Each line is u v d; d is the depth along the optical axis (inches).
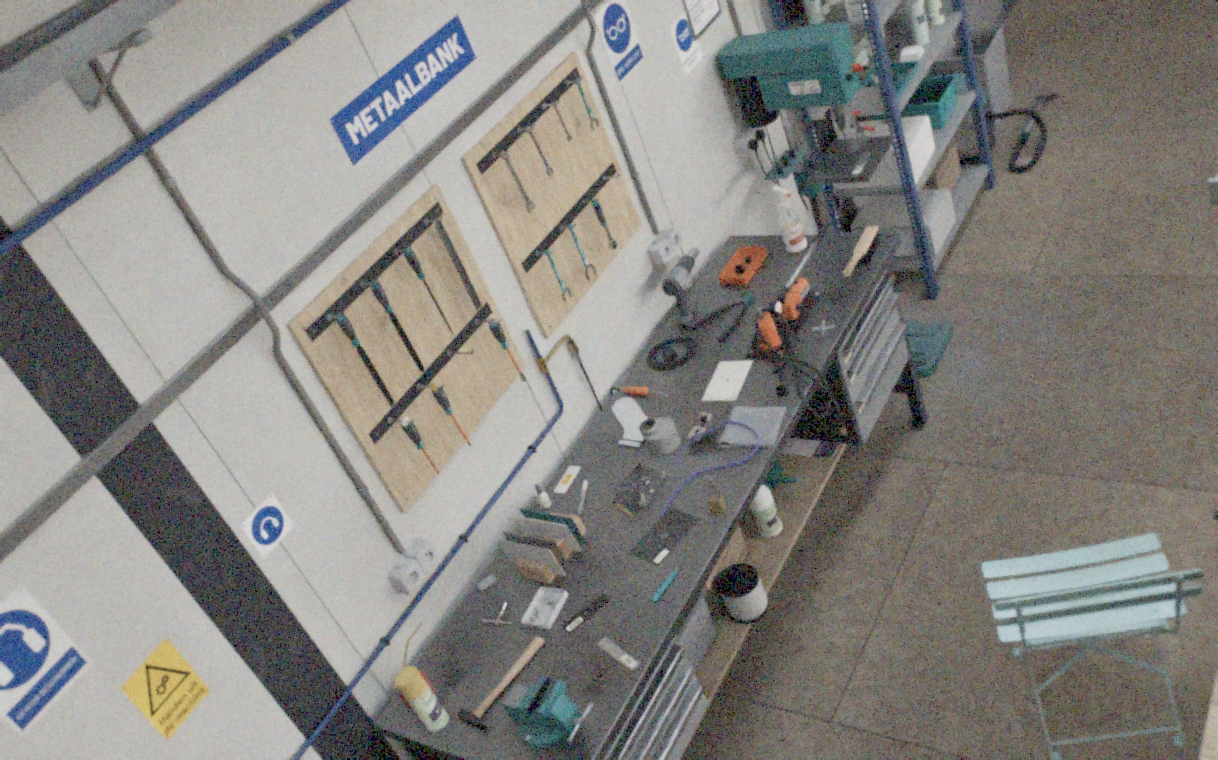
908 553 161.75
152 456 103.21
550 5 143.93
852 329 155.62
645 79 161.49
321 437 118.82
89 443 98.32
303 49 113.95
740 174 184.34
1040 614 112.50
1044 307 192.83
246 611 112.45
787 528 161.43
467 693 123.07
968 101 212.88
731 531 129.11
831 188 203.72
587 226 151.67
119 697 102.24
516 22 139.02
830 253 164.94
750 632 160.89
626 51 157.21
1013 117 245.43
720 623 152.19
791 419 139.31
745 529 164.29
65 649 97.76
